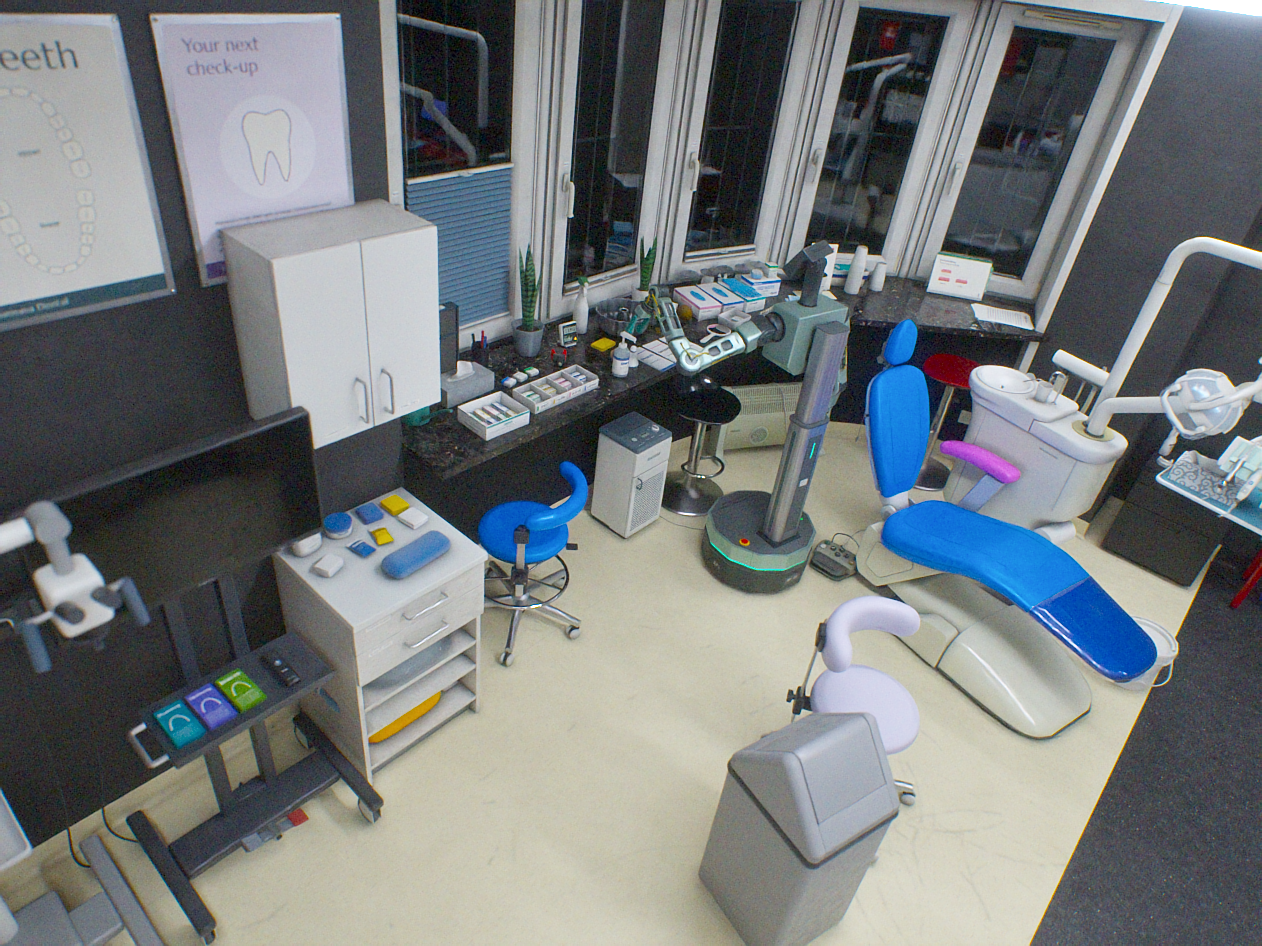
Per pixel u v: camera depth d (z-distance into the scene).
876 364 4.991
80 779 2.533
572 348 3.647
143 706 2.586
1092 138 4.216
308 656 2.371
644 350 3.700
